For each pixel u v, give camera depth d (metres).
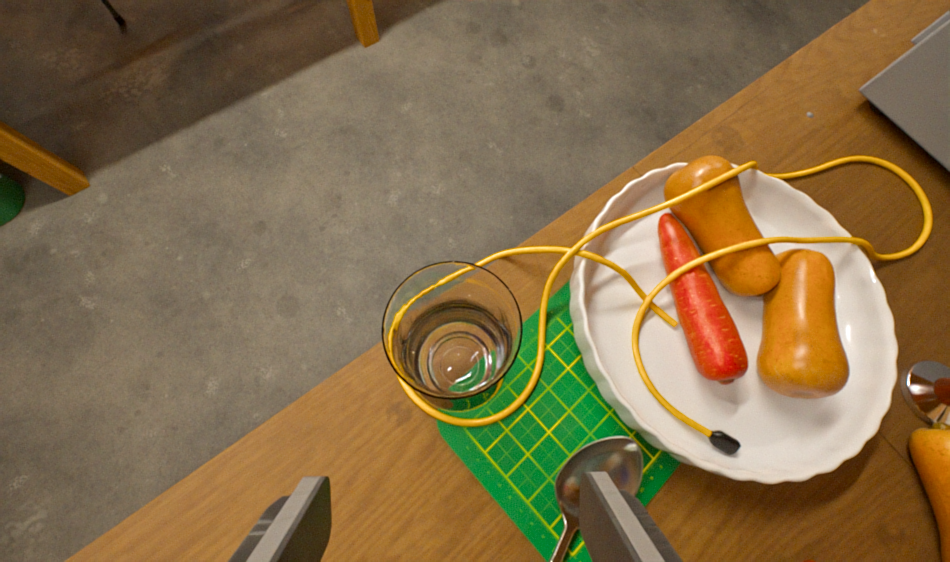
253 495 0.298
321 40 1.536
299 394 1.168
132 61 1.455
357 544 0.293
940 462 0.305
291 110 1.439
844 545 0.314
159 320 1.202
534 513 0.304
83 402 1.125
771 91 0.441
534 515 0.304
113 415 1.121
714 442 0.312
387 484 0.306
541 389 0.331
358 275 1.281
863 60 0.463
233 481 0.300
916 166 0.424
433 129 1.455
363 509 0.300
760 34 1.692
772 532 0.314
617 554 0.093
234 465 0.303
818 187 0.409
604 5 1.682
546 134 1.480
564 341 0.344
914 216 0.406
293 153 1.390
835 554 0.312
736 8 1.727
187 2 1.547
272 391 1.165
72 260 1.236
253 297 1.239
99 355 1.163
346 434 0.314
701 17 1.699
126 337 1.182
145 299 1.217
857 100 0.445
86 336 1.175
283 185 1.353
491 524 0.303
